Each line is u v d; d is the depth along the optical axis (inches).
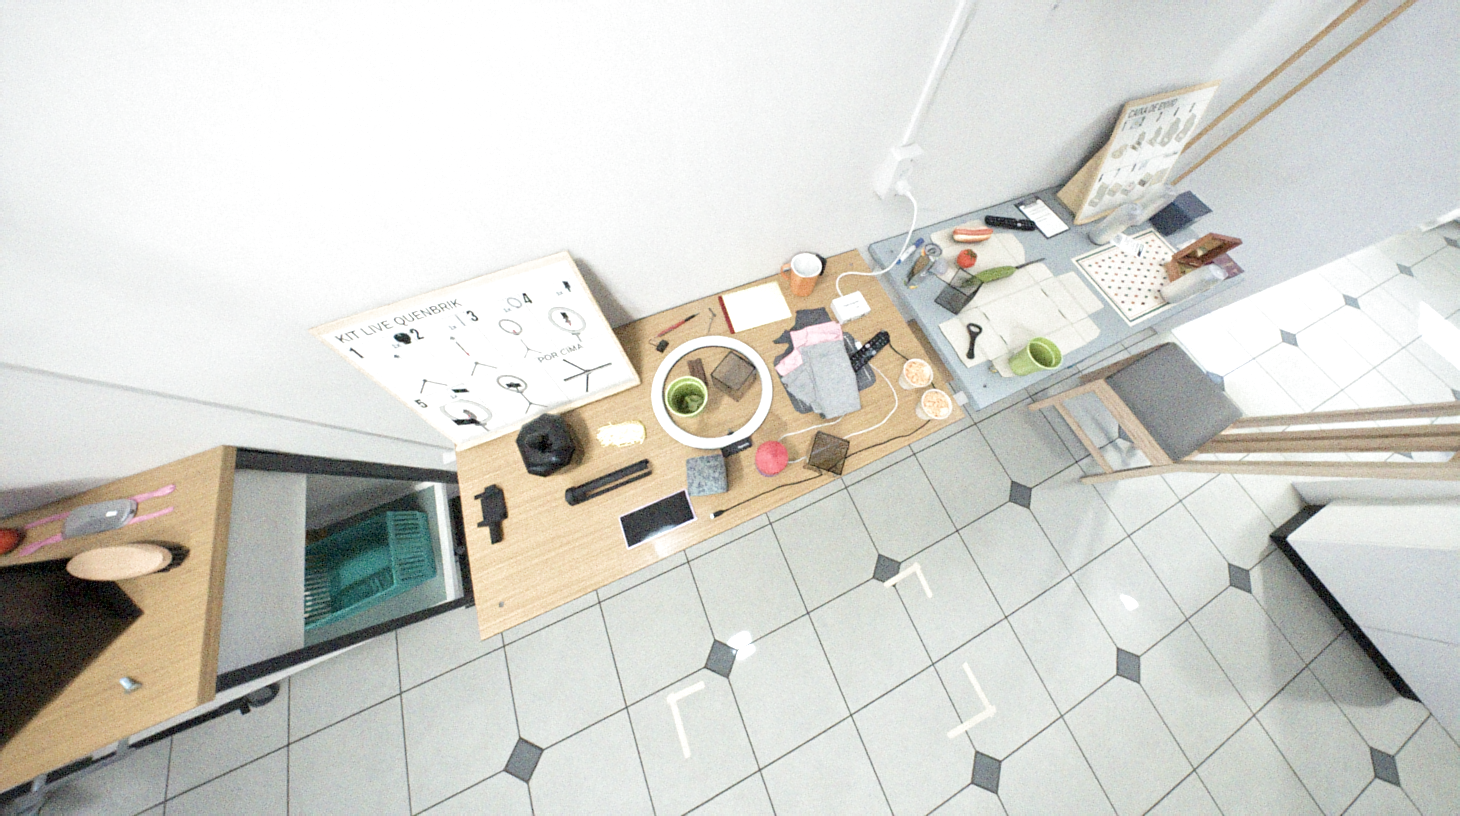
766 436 30.32
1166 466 48.33
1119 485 62.26
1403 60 41.23
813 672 49.69
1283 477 64.50
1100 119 35.27
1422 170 42.66
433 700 45.93
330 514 42.86
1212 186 60.04
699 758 45.40
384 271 19.43
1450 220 90.52
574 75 15.34
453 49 13.04
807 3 16.48
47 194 11.72
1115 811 45.34
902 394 32.44
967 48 22.04
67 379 16.81
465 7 12.24
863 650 51.02
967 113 27.20
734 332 33.66
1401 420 70.73
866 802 44.58
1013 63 24.54
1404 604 47.14
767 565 54.65
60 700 19.39
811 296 35.91
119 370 17.80
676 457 29.25
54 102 10.24
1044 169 39.88
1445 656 45.32
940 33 20.44
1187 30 28.50
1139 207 37.22
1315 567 54.36
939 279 37.69
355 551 41.46
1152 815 45.29
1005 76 25.33
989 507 59.66
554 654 48.75
